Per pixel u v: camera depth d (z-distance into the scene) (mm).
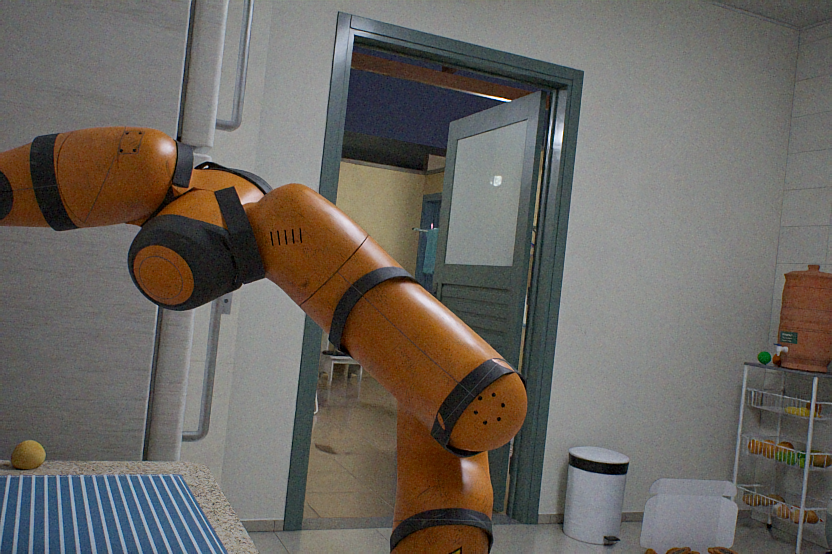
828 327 3757
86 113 1293
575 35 3763
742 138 4194
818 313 3753
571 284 3804
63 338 1291
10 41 1246
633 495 3995
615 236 3895
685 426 4111
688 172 4060
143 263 793
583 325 3840
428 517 838
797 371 3743
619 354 3930
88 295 1304
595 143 3830
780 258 4296
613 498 3558
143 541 888
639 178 3940
